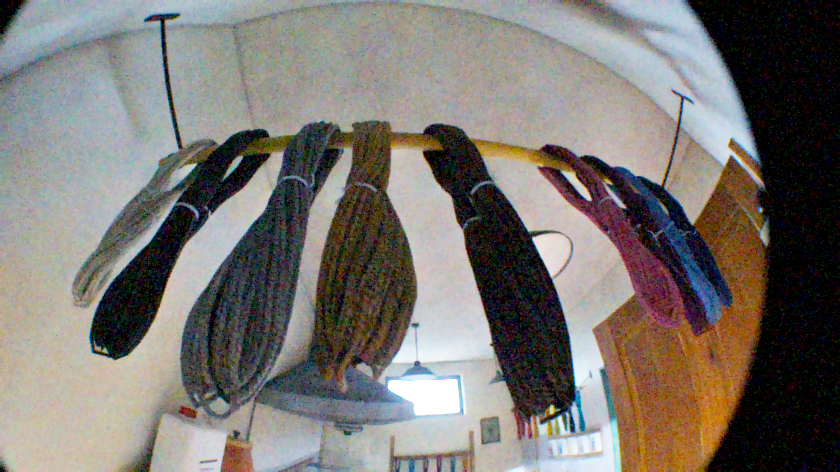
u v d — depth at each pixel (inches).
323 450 89.21
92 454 5.97
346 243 7.61
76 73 5.69
